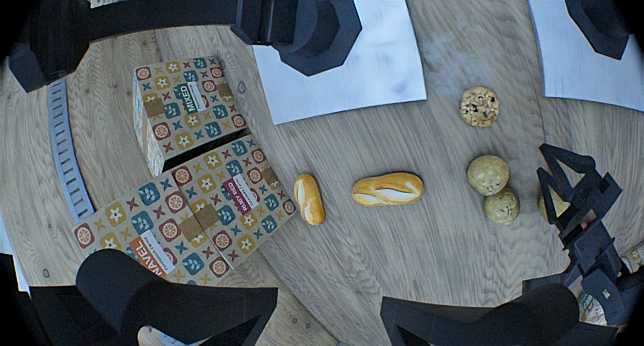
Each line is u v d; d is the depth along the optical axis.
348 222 0.547
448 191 0.359
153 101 0.365
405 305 0.057
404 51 0.279
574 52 0.094
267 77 0.451
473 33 0.211
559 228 0.122
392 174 0.394
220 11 0.176
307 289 0.929
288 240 0.773
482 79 0.240
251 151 0.575
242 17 0.199
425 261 0.464
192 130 0.447
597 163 0.126
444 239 0.407
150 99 0.358
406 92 0.312
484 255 0.360
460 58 0.245
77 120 0.391
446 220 0.386
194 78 0.467
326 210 0.572
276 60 0.415
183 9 0.140
